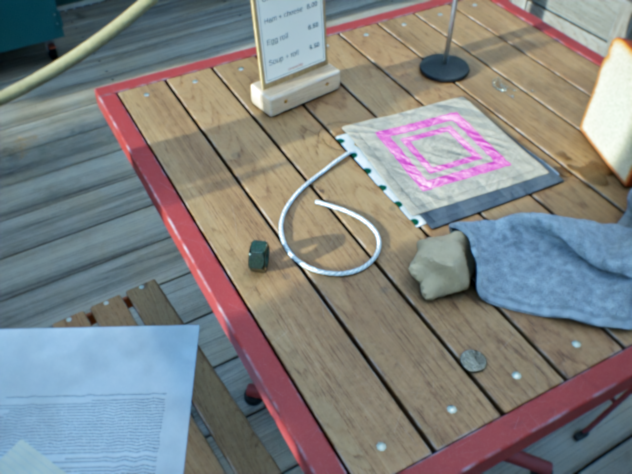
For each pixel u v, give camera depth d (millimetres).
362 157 802
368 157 796
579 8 1482
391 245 699
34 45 2488
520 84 923
